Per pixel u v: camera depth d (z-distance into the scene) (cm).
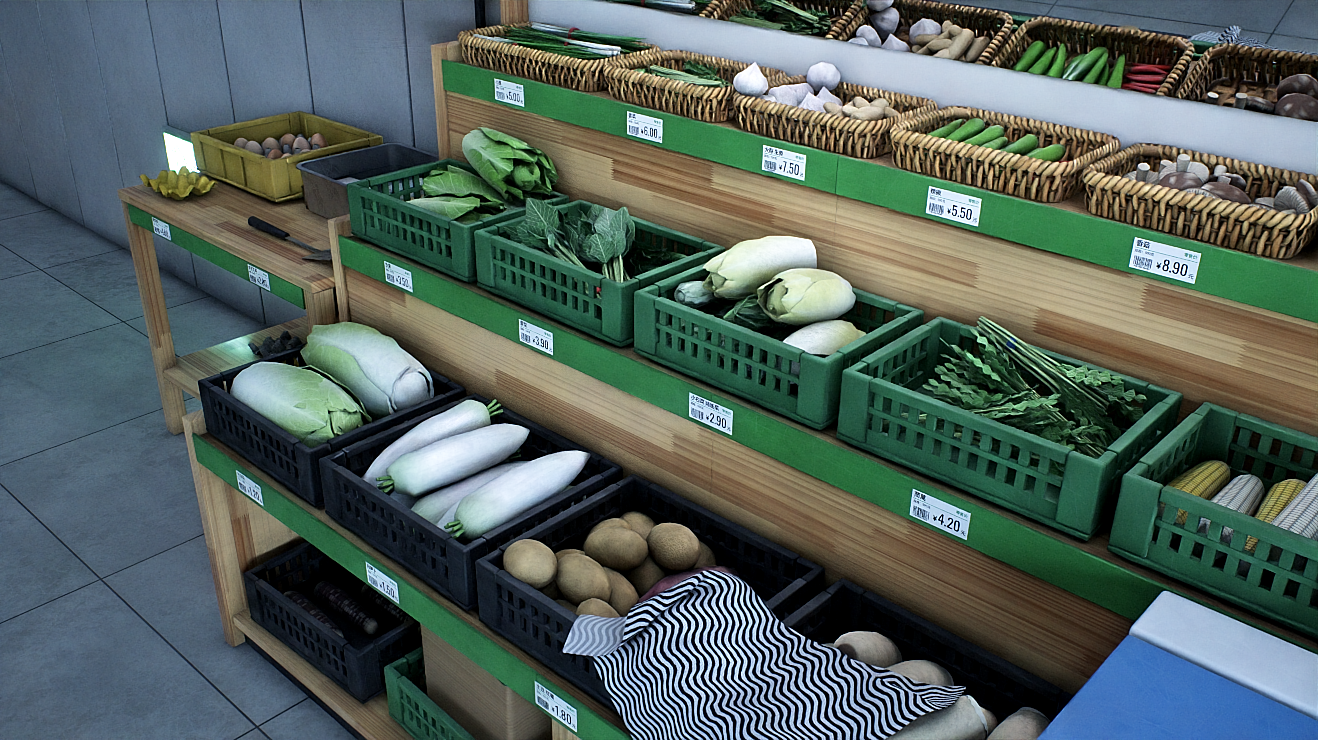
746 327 156.3
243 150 253.8
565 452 166.6
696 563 155.8
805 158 160.8
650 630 131.0
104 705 201.6
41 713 199.6
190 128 336.9
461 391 190.0
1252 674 104.0
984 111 162.0
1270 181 139.7
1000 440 131.2
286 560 211.7
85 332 338.4
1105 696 101.8
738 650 131.7
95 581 232.9
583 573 144.4
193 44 319.5
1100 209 137.6
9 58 416.4
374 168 258.9
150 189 260.4
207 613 224.5
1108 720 99.1
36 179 437.1
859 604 144.0
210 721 198.6
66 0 367.1
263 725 197.9
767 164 165.7
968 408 134.0
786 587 143.9
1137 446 128.1
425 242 190.5
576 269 166.0
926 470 134.6
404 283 194.4
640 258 177.5
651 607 131.5
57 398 301.8
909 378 151.2
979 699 135.8
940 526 133.4
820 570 147.3
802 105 165.5
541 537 154.5
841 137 158.8
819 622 143.8
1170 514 116.0
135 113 359.1
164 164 356.6
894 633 142.1
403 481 163.3
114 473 269.5
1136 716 99.6
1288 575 109.6
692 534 153.2
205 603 227.2
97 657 212.6
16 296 361.3
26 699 202.6
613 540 151.0
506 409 184.1
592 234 177.0
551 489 161.9
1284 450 127.4
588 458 169.6
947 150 147.7
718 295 161.6
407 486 163.6
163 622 221.8
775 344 144.5
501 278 179.7
